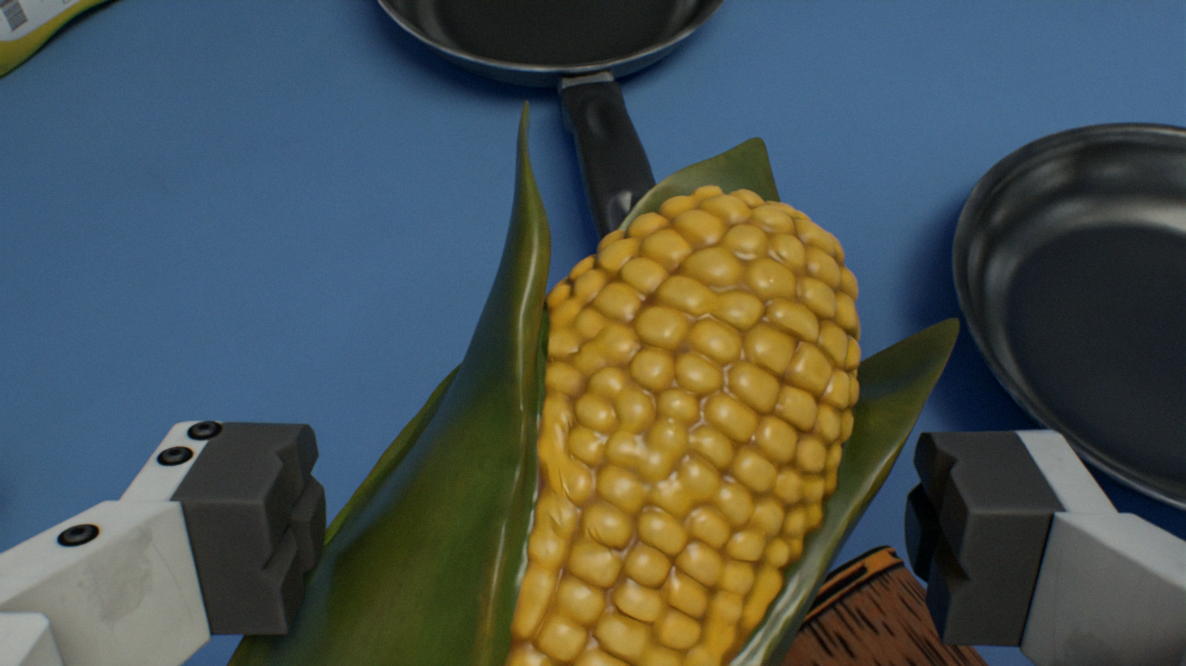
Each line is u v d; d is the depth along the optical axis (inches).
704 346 4.01
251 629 4.23
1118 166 18.79
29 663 3.14
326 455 16.30
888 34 22.24
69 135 20.38
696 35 22.19
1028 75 21.49
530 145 20.27
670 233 4.29
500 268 4.26
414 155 20.10
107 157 20.04
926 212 19.29
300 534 4.49
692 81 21.35
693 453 3.95
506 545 3.82
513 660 3.82
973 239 17.38
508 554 3.83
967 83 21.35
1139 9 22.75
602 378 4.00
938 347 4.92
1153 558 3.57
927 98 21.08
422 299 18.08
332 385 17.05
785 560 4.15
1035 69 21.60
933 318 17.88
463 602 3.84
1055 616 3.95
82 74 21.41
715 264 4.13
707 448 3.93
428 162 19.99
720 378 4.01
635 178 17.03
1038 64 21.69
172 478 4.05
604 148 17.55
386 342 17.55
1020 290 18.02
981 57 21.81
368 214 19.21
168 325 17.74
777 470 4.07
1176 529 15.62
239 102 20.94
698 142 20.33
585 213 19.25
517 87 21.23
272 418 16.68
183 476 4.07
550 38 21.86
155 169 19.86
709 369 3.99
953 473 4.09
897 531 15.58
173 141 20.30
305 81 21.31
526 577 3.84
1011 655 14.51
